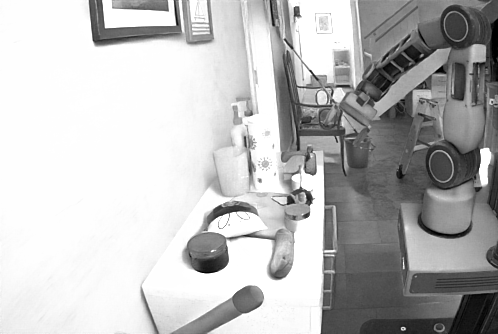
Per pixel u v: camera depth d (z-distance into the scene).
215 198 1.071
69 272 0.506
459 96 0.632
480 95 0.628
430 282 0.634
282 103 3.428
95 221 0.593
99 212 0.607
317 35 7.890
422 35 0.672
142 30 0.730
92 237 0.580
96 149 0.605
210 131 1.257
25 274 0.407
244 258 0.763
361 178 3.079
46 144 0.473
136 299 0.709
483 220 0.741
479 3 4.608
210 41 1.268
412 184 2.824
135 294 0.707
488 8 3.830
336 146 3.980
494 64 4.611
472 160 0.665
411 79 4.568
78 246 0.538
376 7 5.173
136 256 0.728
